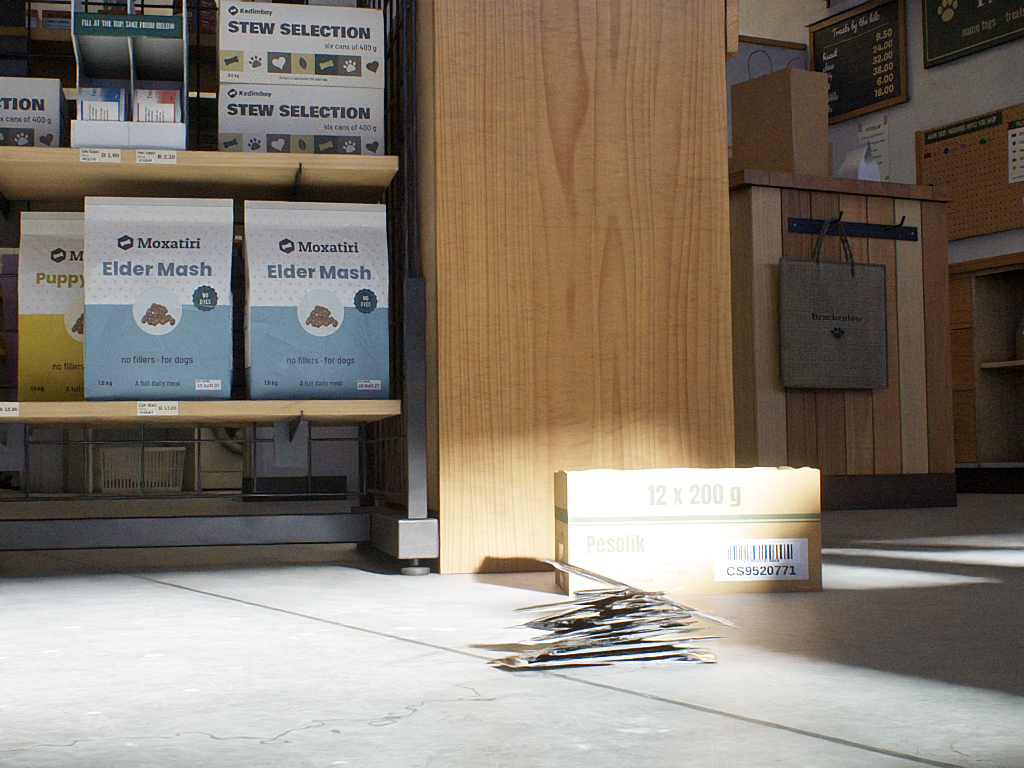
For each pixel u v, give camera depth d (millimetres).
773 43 7634
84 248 1970
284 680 1013
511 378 2003
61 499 2188
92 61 2076
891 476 4295
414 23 2004
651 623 1040
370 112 2098
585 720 839
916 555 2217
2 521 2156
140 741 794
